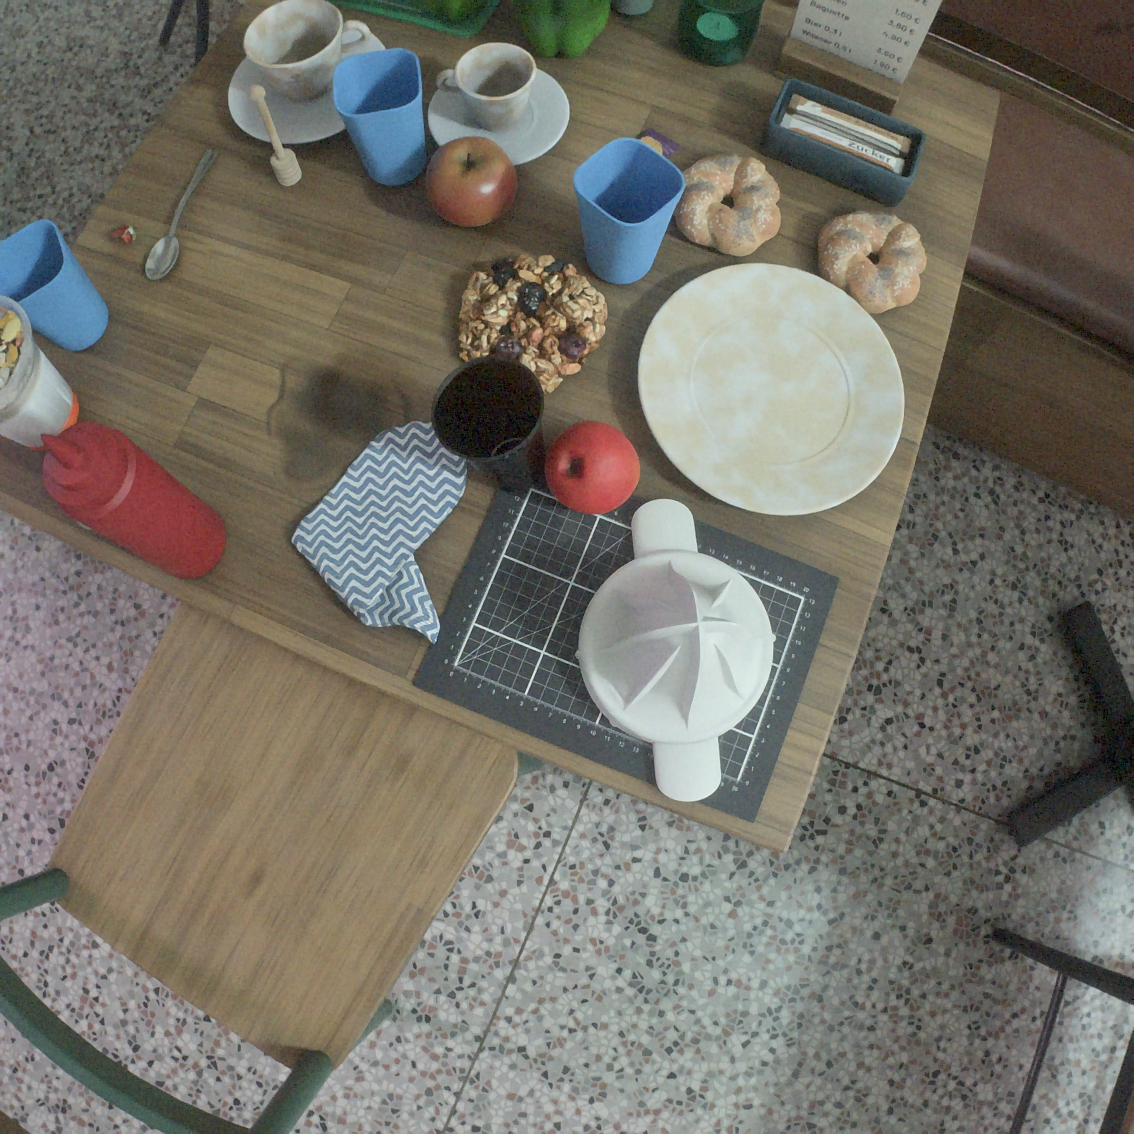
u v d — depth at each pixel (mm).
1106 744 1322
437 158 616
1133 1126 768
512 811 1295
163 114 699
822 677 594
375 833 843
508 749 864
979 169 695
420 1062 1206
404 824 845
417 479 620
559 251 666
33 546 1377
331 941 818
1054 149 1034
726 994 1235
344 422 631
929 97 713
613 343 648
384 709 871
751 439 623
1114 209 1015
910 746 1321
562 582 605
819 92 665
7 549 1375
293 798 849
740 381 633
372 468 621
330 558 593
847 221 646
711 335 641
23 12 1673
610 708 567
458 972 1240
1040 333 1093
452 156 614
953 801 1302
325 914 824
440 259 663
